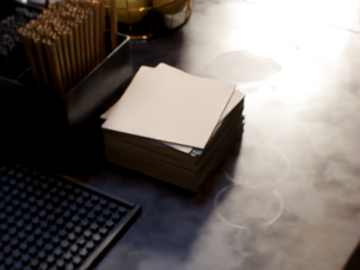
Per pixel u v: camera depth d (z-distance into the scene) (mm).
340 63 1308
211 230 1077
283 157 1166
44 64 1080
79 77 1124
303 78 1286
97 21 1117
